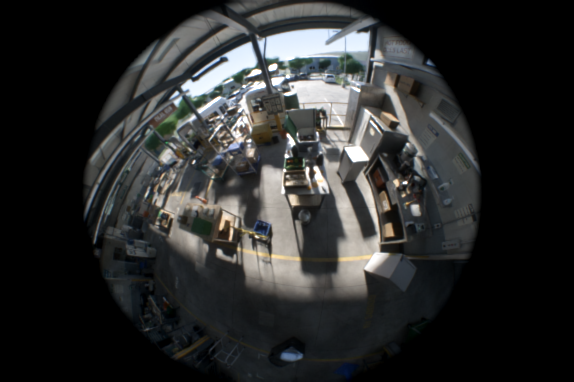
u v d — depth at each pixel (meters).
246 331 1.265
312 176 1.703
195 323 1.233
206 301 1.721
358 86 1.499
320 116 2.834
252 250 2.268
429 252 0.668
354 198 2.294
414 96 0.603
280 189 2.850
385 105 1.507
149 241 3.247
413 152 0.981
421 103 0.565
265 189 2.953
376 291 1.219
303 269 1.875
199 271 2.182
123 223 2.799
